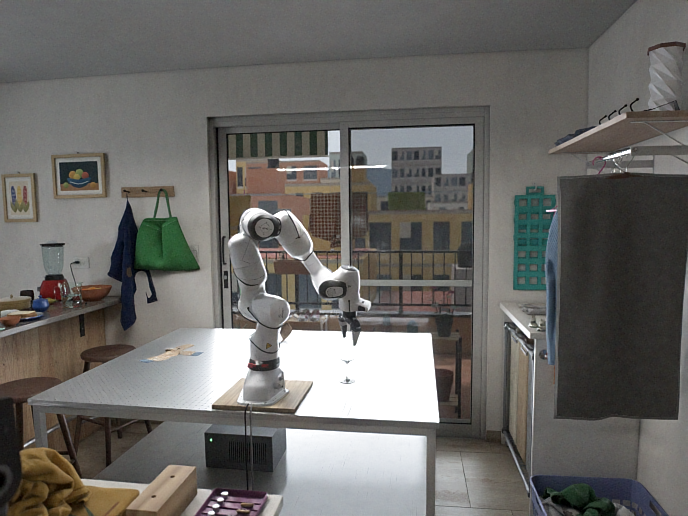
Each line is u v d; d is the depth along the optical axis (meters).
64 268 3.462
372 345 2.698
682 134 1.852
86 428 3.239
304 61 3.089
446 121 3.049
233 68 3.171
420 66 3.004
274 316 1.806
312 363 2.374
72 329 3.112
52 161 3.383
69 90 3.346
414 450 2.547
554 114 2.917
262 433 2.361
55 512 0.985
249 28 2.535
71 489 1.058
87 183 3.372
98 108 3.326
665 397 1.761
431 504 1.711
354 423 1.718
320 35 2.649
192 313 3.350
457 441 3.145
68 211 3.421
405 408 1.798
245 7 2.279
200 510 1.108
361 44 2.795
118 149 3.330
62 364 3.019
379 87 3.050
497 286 3.047
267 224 1.741
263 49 2.857
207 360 2.440
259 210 1.803
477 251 3.087
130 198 3.346
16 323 2.436
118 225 3.375
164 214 3.320
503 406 3.044
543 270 3.000
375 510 2.022
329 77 3.088
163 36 2.621
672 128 1.861
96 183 3.362
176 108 3.247
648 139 2.131
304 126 3.211
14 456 0.555
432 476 1.702
